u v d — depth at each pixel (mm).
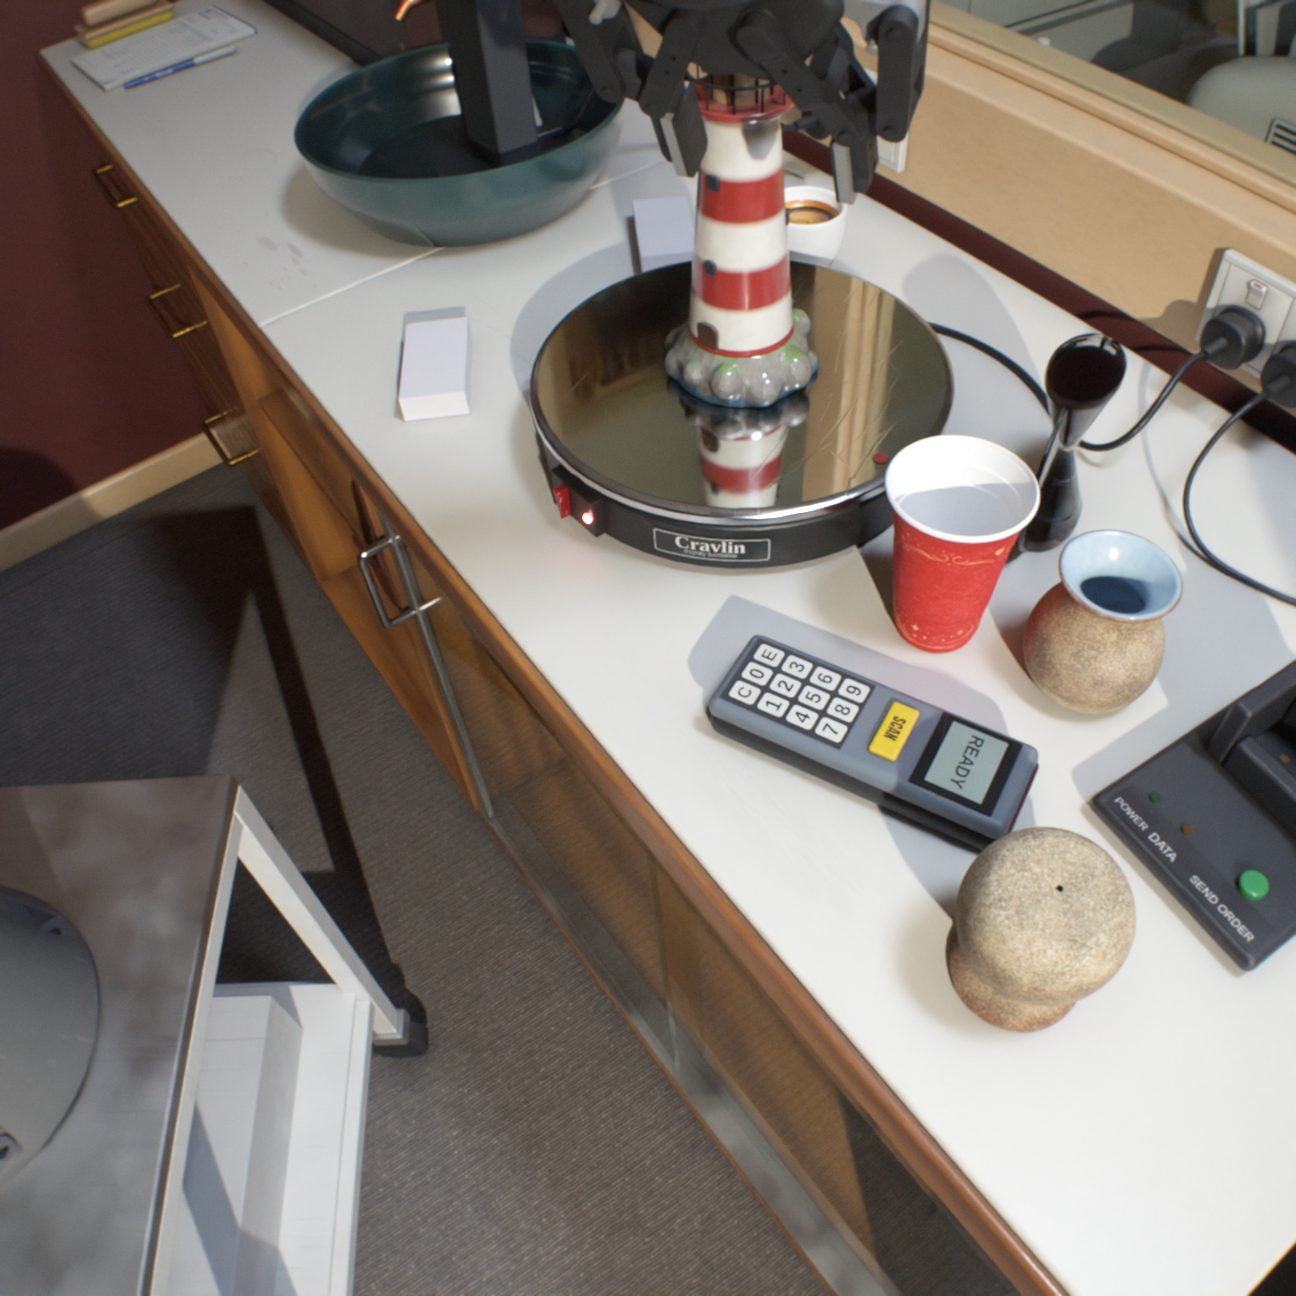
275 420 1353
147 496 1946
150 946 730
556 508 715
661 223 896
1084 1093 464
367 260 925
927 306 838
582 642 642
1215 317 687
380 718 1607
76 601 1794
